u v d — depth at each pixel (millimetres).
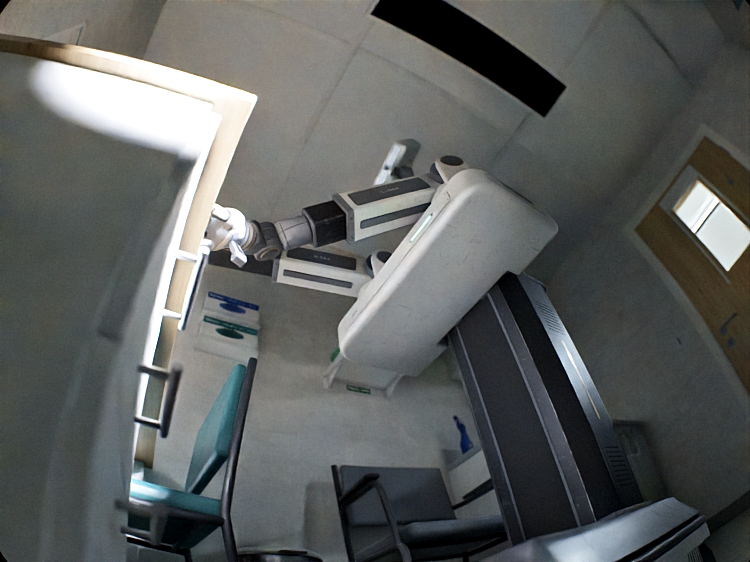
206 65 1742
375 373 1861
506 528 722
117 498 260
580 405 719
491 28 1776
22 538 89
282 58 1800
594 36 1832
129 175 285
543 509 653
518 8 1725
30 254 185
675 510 477
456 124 2178
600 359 2473
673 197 2174
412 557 1145
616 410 2229
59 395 148
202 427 1097
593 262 2750
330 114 2050
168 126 367
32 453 119
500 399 861
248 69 1806
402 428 1835
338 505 1311
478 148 2295
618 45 1864
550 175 2473
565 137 2292
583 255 2852
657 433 1902
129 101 366
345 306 2269
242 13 1597
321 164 2241
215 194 543
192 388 1446
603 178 2529
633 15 1714
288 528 1228
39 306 170
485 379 922
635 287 2366
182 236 578
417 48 1857
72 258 204
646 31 1782
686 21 1690
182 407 1365
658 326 2130
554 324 918
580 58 1932
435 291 982
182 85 430
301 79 1894
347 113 2060
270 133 2067
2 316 150
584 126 2247
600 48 1884
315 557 923
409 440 1801
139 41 1423
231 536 625
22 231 190
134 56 1468
